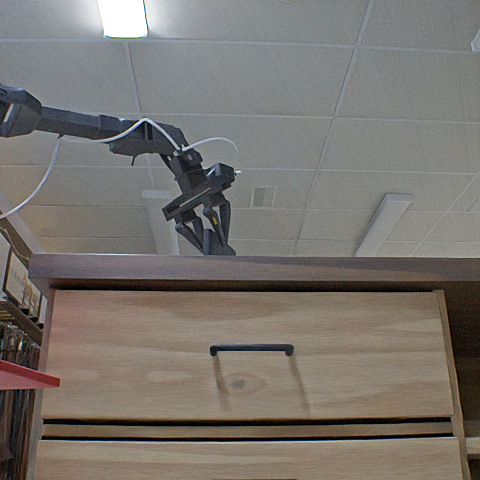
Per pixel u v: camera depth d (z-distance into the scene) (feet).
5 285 14.163
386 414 2.534
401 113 11.335
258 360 2.612
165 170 13.315
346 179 13.786
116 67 9.997
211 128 11.779
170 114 11.301
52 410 2.467
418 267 2.777
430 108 11.176
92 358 2.576
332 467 2.426
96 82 10.362
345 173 13.521
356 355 2.644
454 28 9.145
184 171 3.170
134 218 15.665
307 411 2.524
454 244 17.582
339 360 2.630
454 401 2.633
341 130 11.879
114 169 13.241
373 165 13.191
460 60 9.863
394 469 2.432
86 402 2.490
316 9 8.798
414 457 2.458
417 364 2.639
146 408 2.494
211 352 2.543
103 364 2.567
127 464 2.389
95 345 2.602
